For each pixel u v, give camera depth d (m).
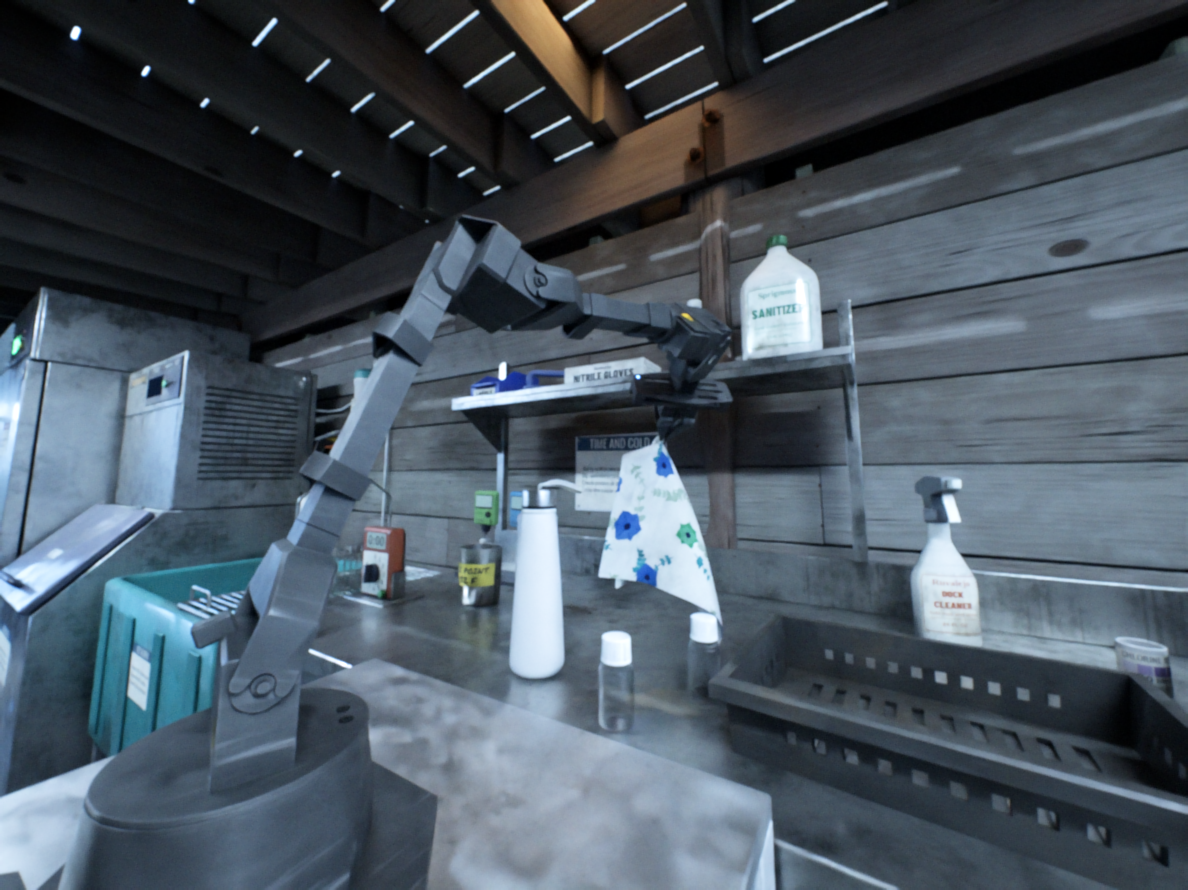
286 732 0.230
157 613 1.146
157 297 2.615
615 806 0.312
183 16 1.177
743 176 1.240
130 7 1.090
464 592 0.936
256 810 0.207
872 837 0.333
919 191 0.990
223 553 1.780
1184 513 0.744
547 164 1.765
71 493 2.015
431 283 0.327
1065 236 0.856
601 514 1.345
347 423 0.310
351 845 0.239
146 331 2.259
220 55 1.241
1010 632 0.769
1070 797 0.296
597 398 1.093
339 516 0.275
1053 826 0.344
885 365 0.992
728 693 0.428
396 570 0.976
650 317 0.480
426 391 1.850
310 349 2.419
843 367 0.780
